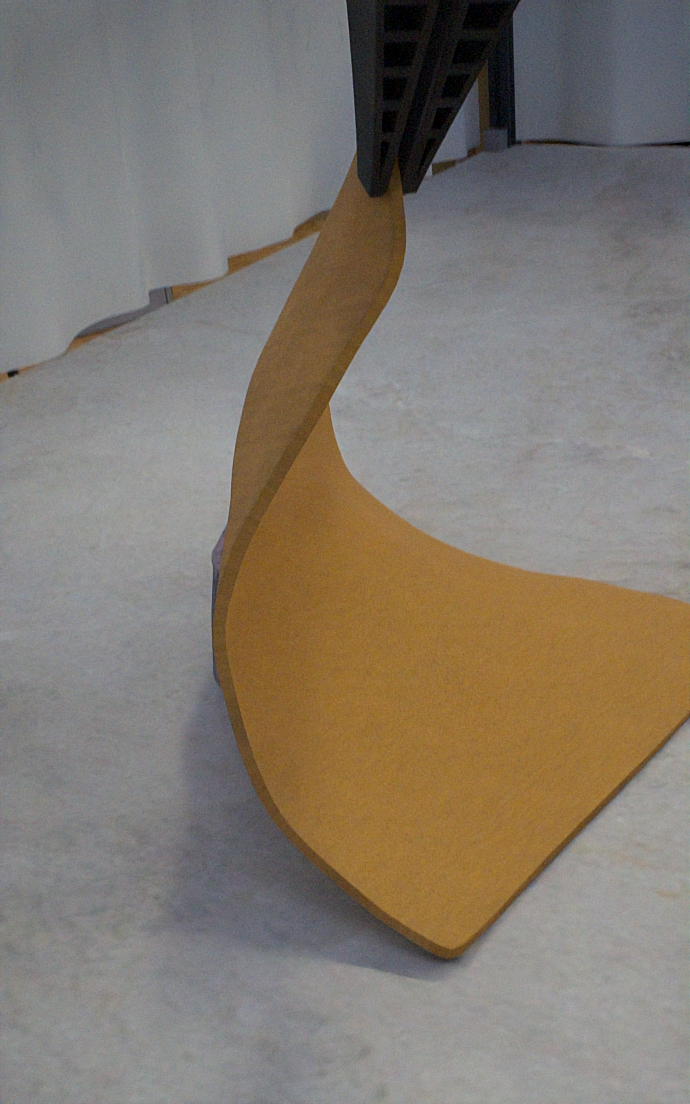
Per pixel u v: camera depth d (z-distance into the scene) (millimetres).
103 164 885
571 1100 319
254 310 920
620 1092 320
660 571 556
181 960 367
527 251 1027
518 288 939
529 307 898
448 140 1347
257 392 428
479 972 357
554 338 837
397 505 627
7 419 750
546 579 537
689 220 1086
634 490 629
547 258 1006
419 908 367
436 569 503
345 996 352
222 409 751
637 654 480
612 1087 322
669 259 986
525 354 812
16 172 797
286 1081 328
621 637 490
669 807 416
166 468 679
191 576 571
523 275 968
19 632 534
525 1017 343
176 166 950
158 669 504
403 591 476
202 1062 335
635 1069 326
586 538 586
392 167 373
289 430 380
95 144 877
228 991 356
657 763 437
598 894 382
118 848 411
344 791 394
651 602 520
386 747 419
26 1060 339
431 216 1143
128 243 915
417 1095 322
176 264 978
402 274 985
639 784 427
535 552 577
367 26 336
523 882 382
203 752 455
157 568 579
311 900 386
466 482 647
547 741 436
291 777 384
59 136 855
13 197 798
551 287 937
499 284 950
